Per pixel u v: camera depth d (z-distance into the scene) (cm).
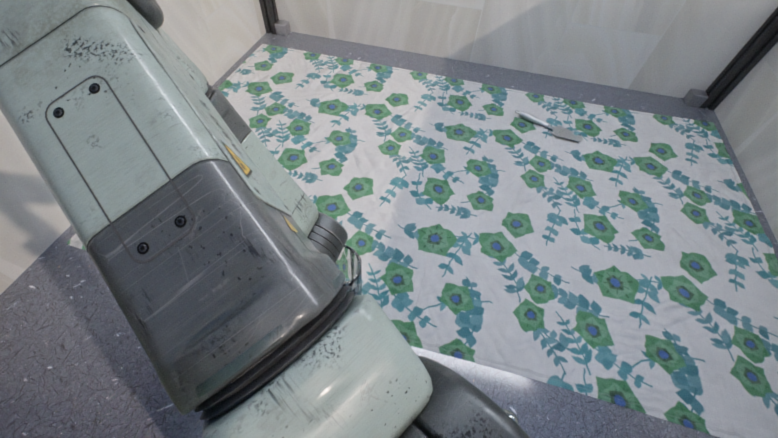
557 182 85.1
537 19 102.6
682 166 89.8
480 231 75.7
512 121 98.9
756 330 64.2
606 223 78.0
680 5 91.4
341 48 120.4
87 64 15.8
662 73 104.6
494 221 77.5
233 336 13.0
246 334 13.1
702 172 88.7
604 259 72.4
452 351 60.3
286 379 13.2
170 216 14.7
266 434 12.6
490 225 76.8
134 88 15.6
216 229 14.5
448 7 106.6
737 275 71.0
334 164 86.6
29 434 51.5
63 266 67.9
